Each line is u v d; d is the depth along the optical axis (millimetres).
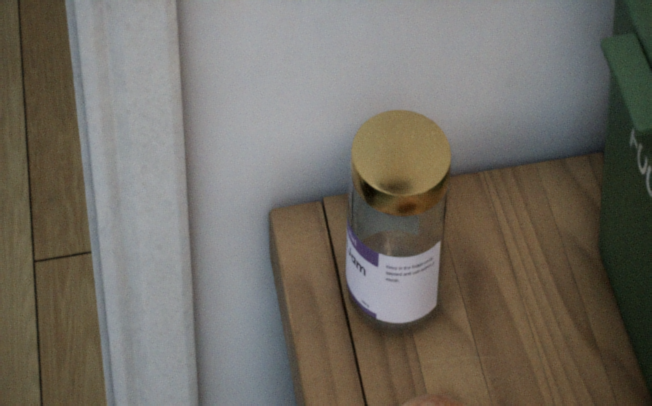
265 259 1198
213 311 1218
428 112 1148
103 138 1080
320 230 1140
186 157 1126
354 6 1081
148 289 1162
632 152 1014
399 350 1072
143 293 1164
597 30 1137
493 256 1126
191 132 1114
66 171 2524
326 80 1112
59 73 2668
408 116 1053
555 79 1155
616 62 950
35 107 2615
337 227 1142
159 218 1124
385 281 1049
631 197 1028
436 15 1100
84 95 1061
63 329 2322
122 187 1111
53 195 2491
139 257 1144
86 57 1041
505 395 1049
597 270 1118
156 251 1142
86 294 2364
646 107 926
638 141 999
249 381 1270
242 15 1066
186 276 1162
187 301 1176
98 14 1024
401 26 1099
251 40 1080
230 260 1191
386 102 1135
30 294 2363
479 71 1136
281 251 1128
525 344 1076
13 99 2627
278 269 1126
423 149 1033
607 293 1105
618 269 1079
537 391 1051
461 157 1180
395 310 1063
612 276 1096
